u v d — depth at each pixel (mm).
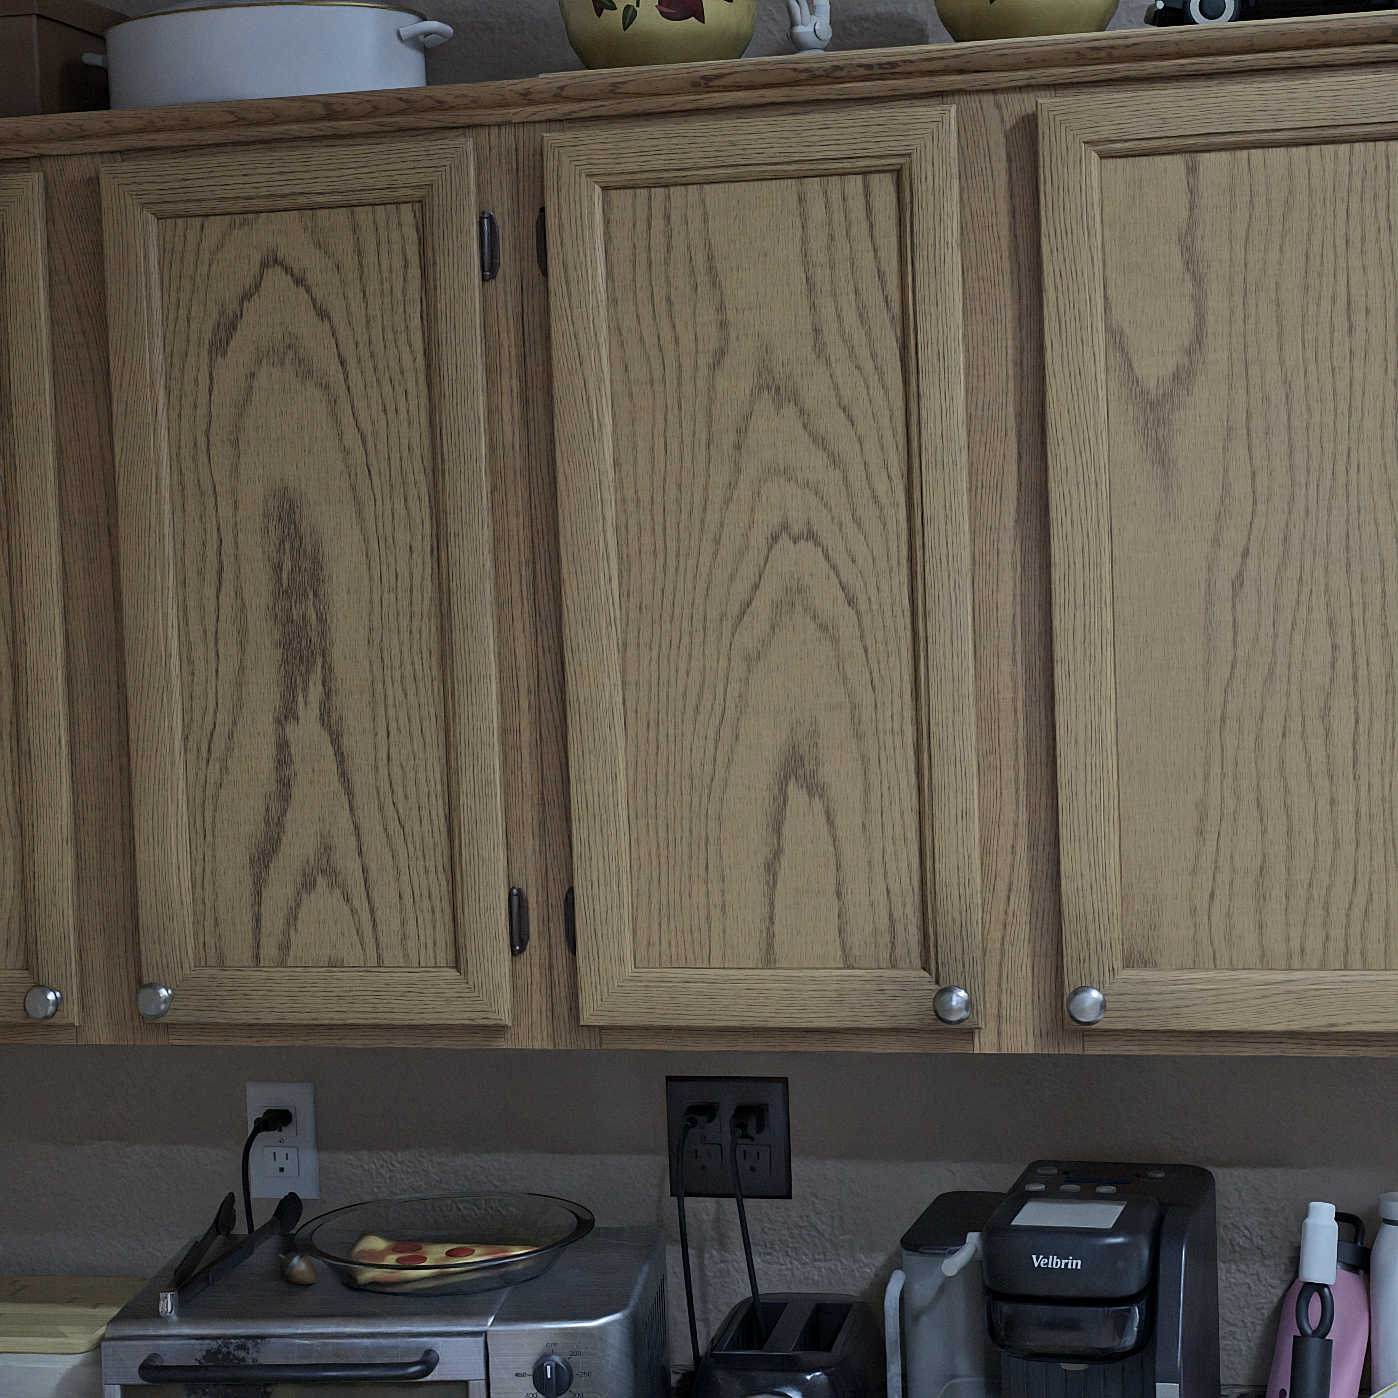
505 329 2339
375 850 2388
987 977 2287
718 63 2311
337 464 2370
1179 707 2222
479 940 2363
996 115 2232
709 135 2265
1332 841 2202
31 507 2428
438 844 2375
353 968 2400
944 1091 2614
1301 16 2328
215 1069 2783
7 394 2428
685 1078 2667
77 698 2455
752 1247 2669
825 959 2304
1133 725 2232
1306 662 2197
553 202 2299
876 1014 2288
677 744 2320
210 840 2423
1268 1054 2239
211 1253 2578
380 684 2376
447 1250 2510
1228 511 2202
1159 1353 2272
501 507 2352
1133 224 2202
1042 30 2288
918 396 2244
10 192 2410
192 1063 2789
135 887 2456
